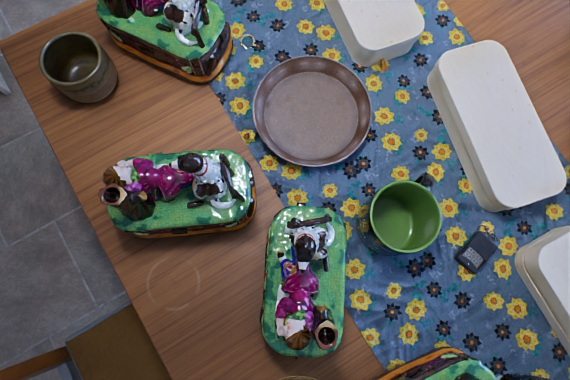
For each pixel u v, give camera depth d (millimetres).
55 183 1328
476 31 649
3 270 1261
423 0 657
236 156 507
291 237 477
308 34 634
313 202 575
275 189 576
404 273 558
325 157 583
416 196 521
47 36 615
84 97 556
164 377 789
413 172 591
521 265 550
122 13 535
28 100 591
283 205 573
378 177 587
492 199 544
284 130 590
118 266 545
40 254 1276
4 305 1238
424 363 509
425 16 650
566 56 646
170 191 464
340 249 485
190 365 521
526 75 635
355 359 532
